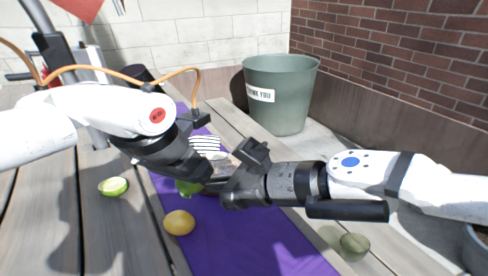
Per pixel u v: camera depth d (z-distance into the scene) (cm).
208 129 112.1
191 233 67.3
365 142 216.2
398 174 34.1
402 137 186.0
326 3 206.8
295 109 220.2
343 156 40.5
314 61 223.1
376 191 38.8
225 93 263.2
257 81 206.7
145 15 203.5
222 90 260.1
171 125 42.3
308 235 66.5
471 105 145.5
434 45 151.4
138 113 33.6
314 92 249.3
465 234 122.8
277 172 44.9
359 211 37.1
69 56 80.3
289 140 232.2
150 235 67.2
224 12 223.7
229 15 226.6
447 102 155.5
